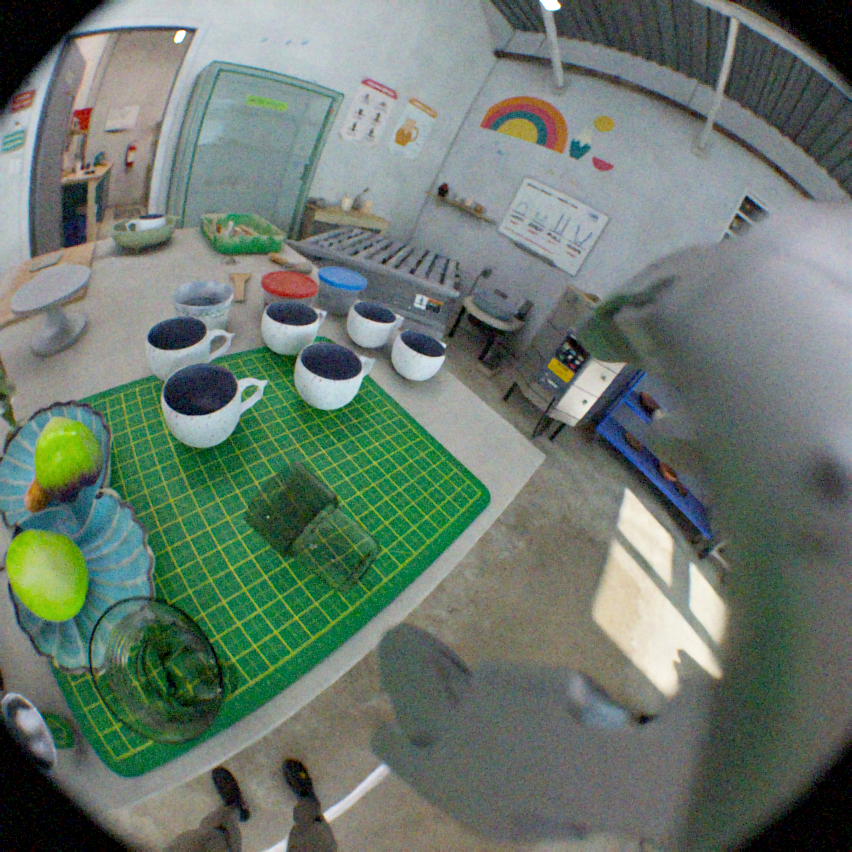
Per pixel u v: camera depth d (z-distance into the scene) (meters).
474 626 1.090
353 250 1.483
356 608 0.270
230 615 0.209
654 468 2.432
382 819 0.395
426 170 2.939
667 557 1.889
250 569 0.251
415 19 1.226
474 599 1.186
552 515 1.757
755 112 0.791
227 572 0.237
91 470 0.167
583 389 2.042
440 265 1.814
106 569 0.156
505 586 1.286
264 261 0.763
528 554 1.473
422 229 3.490
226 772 0.345
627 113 1.665
